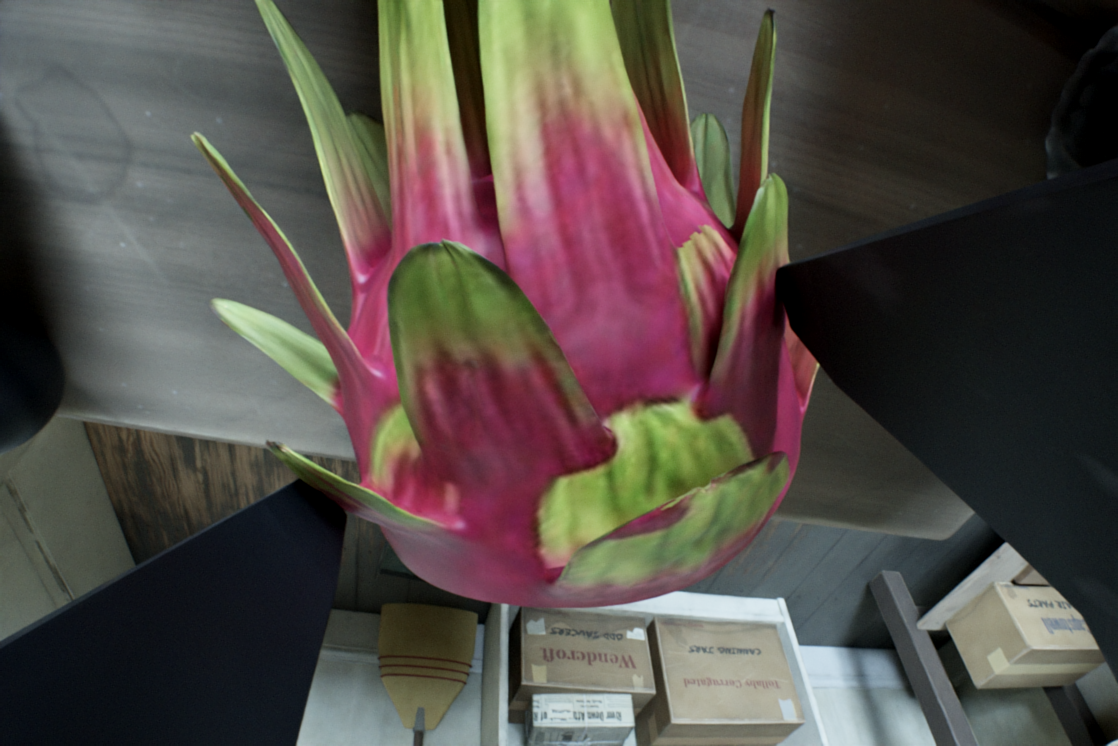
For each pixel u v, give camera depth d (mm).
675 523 72
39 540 1027
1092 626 50
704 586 1720
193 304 153
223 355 165
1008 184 146
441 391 76
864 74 127
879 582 1747
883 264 58
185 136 124
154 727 58
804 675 1624
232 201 136
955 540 1681
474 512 91
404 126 84
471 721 1571
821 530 1584
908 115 133
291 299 155
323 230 143
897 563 1733
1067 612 1470
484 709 1545
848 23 119
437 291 66
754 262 79
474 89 111
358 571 1553
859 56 124
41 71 109
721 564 96
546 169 76
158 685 60
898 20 119
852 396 79
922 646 1574
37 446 987
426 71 79
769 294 85
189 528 1394
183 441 1206
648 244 84
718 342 91
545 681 1429
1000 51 123
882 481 225
